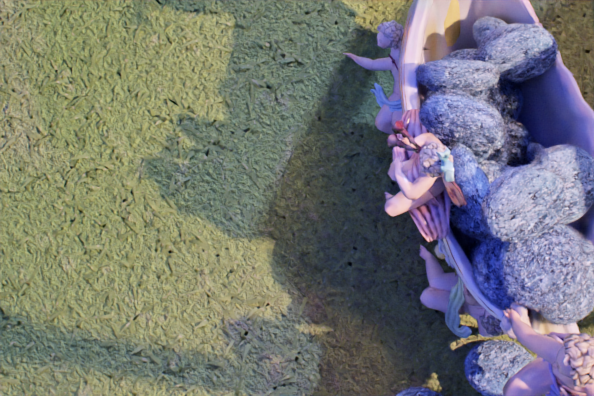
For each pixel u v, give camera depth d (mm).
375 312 904
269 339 897
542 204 685
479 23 829
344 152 949
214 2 998
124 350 894
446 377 885
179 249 922
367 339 896
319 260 918
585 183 755
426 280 912
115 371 888
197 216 932
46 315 904
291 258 919
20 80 975
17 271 916
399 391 872
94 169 946
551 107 836
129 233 923
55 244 924
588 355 619
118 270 917
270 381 885
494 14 842
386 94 967
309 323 901
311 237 925
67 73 977
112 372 888
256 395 881
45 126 960
